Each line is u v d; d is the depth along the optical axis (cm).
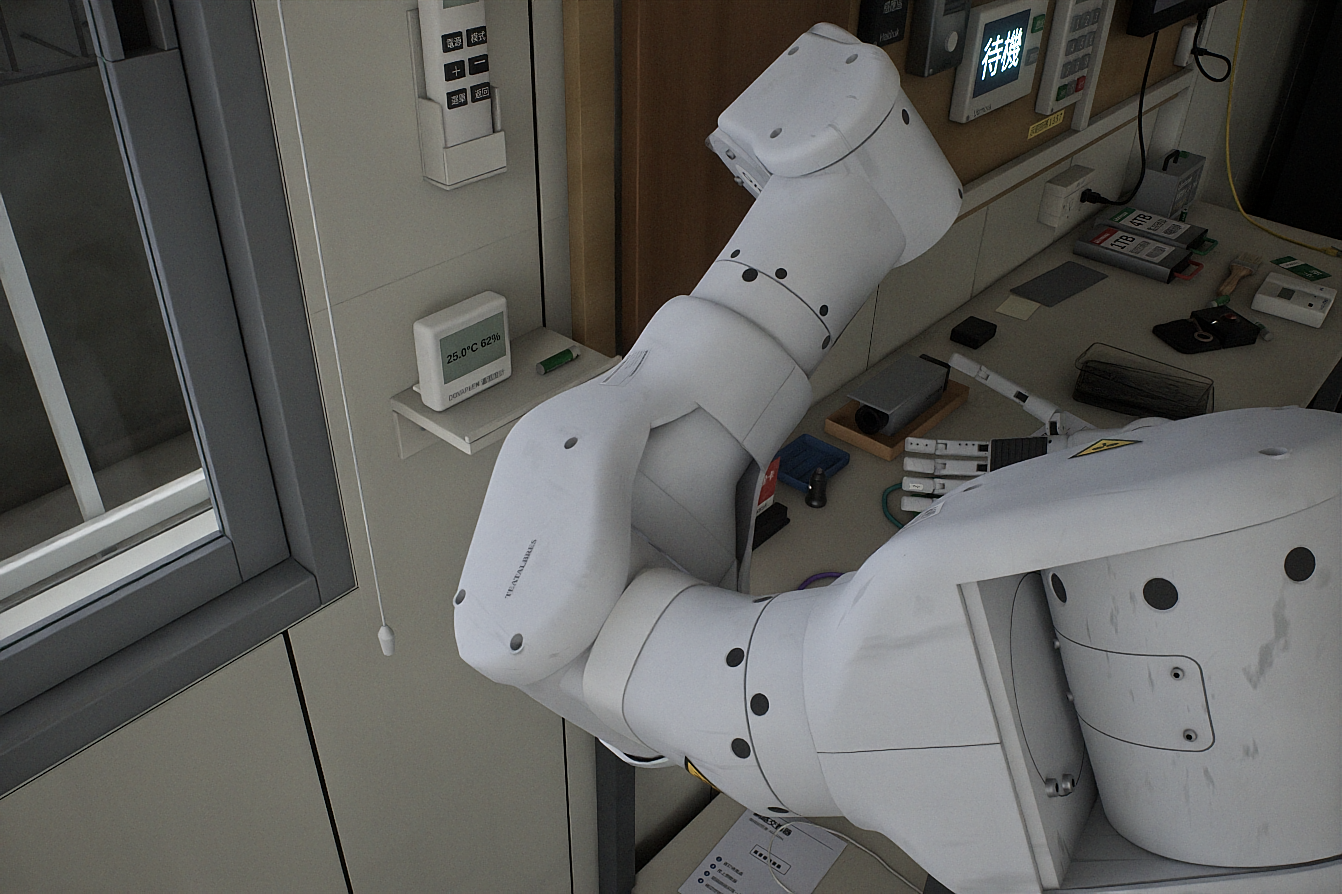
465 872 125.7
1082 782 38.3
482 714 115.9
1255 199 308.9
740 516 57.6
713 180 101.6
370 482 90.6
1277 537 30.6
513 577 47.2
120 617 81.5
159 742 84.1
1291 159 270.8
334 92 73.9
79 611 79.6
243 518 86.8
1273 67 267.3
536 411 53.7
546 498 48.9
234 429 82.9
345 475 88.2
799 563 118.9
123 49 67.6
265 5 67.7
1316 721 31.0
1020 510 33.2
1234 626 31.1
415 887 119.0
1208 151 250.0
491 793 123.3
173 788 87.0
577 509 47.2
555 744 129.9
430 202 83.9
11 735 75.8
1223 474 30.8
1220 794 32.2
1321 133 263.9
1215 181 265.6
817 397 146.5
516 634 45.1
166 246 73.0
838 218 54.8
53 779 77.8
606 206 95.0
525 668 44.8
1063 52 151.1
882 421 136.4
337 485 88.8
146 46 68.6
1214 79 189.7
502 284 93.4
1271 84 272.2
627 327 102.3
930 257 156.6
